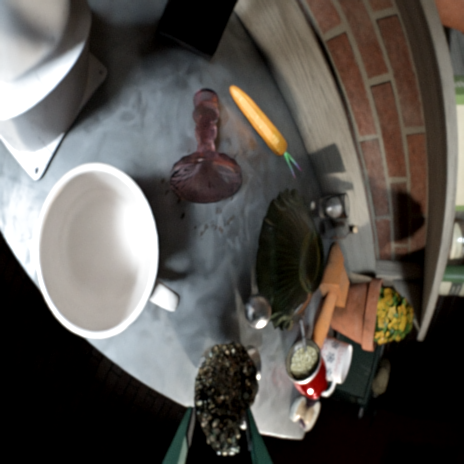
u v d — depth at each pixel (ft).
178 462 0.261
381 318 1.283
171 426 3.428
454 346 1.451
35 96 0.226
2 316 1.355
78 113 0.473
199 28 0.662
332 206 1.269
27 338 1.706
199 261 0.817
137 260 0.611
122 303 0.480
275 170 1.142
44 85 0.238
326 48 0.989
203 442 3.943
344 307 1.599
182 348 0.760
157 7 0.619
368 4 0.584
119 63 0.554
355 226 1.292
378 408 3.493
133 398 2.961
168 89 0.703
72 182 0.307
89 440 2.201
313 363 1.128
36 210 0.399
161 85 0.682
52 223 0.317
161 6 0.632
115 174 0.340
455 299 1.185
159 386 0.684
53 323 2.103
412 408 2.576
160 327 0.701
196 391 0.455
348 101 1.150
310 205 1.424
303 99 1.143
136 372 0.626
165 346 0.711
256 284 1.038
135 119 0.625
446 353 1.690
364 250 1.643
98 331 0.314
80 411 2.210
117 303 0.506
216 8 0.620
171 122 0.722
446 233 0.581
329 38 0.925
